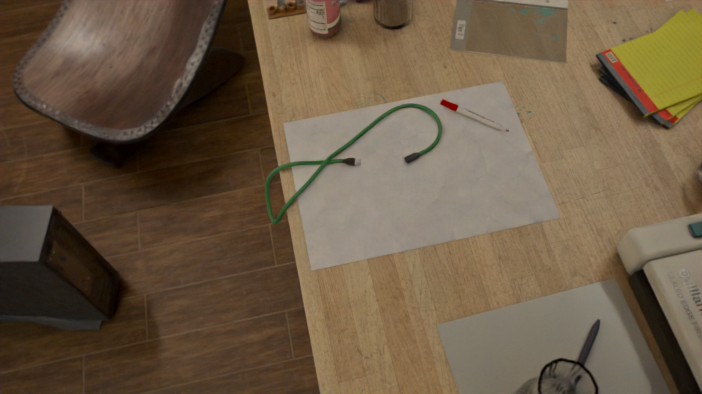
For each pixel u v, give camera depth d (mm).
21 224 1541
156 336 1881
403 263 1004
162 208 2095
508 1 1274
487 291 977
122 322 1905
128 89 1996
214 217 2073
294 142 1122
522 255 1004
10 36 2497
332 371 923
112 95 1988
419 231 1029
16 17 2547
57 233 1585
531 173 1077
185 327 1892
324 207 1056
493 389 904
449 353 931
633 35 1224
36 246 1510
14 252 1504
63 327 1883
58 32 2085
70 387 1814
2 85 2375
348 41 1237
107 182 2151
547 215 1037
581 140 1108
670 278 903
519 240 1017
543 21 1247
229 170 2160
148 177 2156
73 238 1737
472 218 1038
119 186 2142
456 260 1003
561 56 1203
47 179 2164
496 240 1019
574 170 1079
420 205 1053
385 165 1093
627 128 1118
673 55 1165
